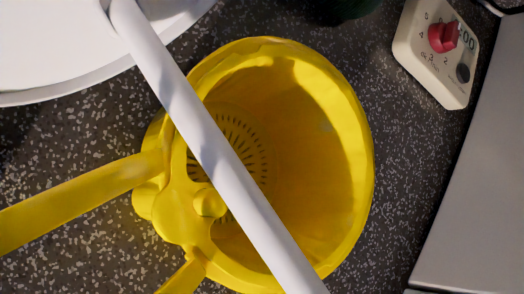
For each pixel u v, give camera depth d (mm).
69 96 252
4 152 231
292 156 312
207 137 194
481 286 318
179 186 210
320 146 294
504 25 471
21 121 237
